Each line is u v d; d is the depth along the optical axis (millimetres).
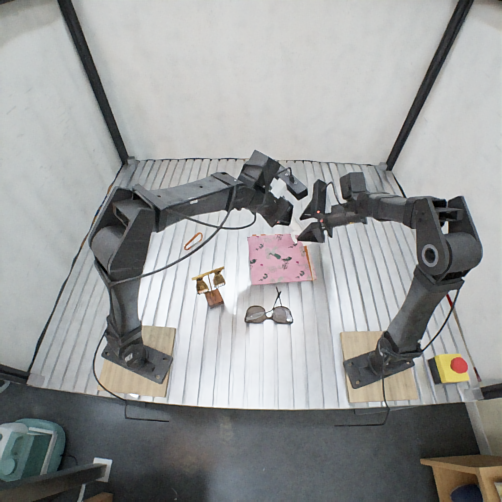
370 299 756
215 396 619
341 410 1327
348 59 792
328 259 840
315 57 798
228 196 501
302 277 799
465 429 1234
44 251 696
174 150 1122
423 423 1266
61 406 1318
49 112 677
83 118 838
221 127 1032
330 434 1259
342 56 785
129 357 543
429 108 835
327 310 750
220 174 513
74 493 1087
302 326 725
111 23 720
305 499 1094
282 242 876
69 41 716
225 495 1107
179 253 857
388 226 925
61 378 621
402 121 955
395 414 1301
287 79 860
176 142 1089
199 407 1345
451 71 716
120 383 607
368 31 721
